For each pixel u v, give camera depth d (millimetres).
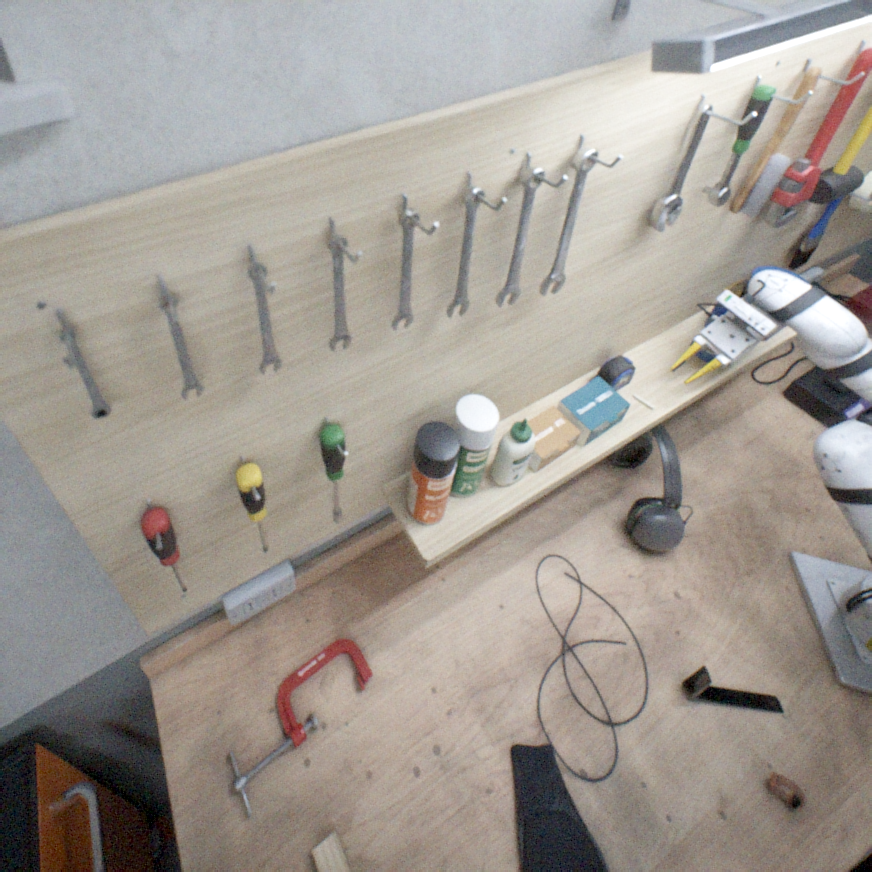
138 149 443
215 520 742
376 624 1011
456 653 973
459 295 674
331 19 459
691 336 1161
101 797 1076
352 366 691
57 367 480
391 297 650
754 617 1005
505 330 830
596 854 777
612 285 922
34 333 450
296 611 1031
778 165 872
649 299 1034
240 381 606
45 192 426
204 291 511
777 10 488
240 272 519
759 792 833
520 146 609
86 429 537
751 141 870
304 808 833
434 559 834
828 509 1150
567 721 900
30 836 788
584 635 989
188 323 523
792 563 1068
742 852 786
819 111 925
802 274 1462
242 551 827
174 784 858
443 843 802
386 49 500
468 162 583
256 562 870
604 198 755
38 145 405
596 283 889
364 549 1094
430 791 842
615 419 954
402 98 539
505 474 894
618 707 912
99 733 1025
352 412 753
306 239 535
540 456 912
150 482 630
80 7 369
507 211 664
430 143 542
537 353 930
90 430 540
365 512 960
